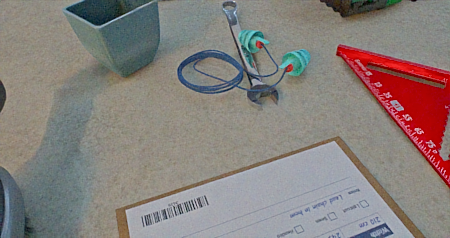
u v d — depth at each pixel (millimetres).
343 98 379
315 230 261
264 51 459
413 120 337
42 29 551
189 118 370
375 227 259
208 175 312
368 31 481
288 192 287
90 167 327
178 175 314
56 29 547
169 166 322
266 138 341
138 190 304
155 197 293
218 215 275
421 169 302
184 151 335
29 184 317
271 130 349
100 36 360
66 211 292
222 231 265
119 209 286
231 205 282
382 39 463
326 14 525
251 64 425
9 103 411
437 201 278
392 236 253
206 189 295
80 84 430
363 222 263
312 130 346
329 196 282
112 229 277
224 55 431
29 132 370
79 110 392
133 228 271
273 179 298
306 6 550
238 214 275
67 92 419
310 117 360
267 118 362
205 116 371
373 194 281
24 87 433
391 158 313
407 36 465
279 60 441
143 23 393
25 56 491
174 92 405
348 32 482
